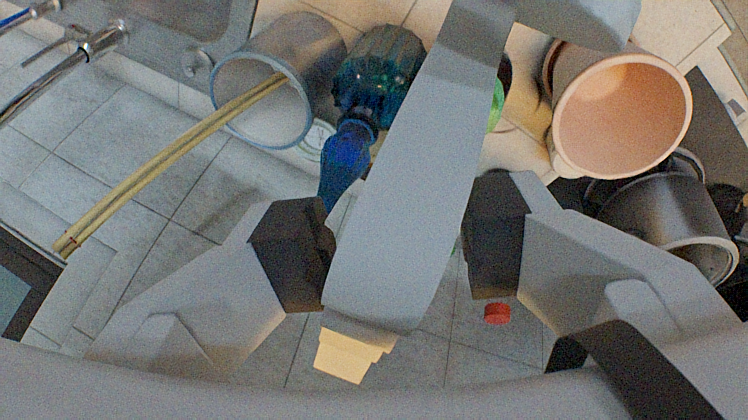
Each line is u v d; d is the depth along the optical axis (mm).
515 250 51
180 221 437
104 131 434
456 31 58
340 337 63
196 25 422
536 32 326
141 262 381
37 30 412
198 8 439
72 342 287
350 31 374
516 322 641
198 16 432
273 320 58
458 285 621
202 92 483
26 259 323
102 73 476
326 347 74
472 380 526
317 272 60
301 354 428
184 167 480
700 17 246
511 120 424
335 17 363
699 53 275
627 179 474
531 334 644
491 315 357
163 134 488
